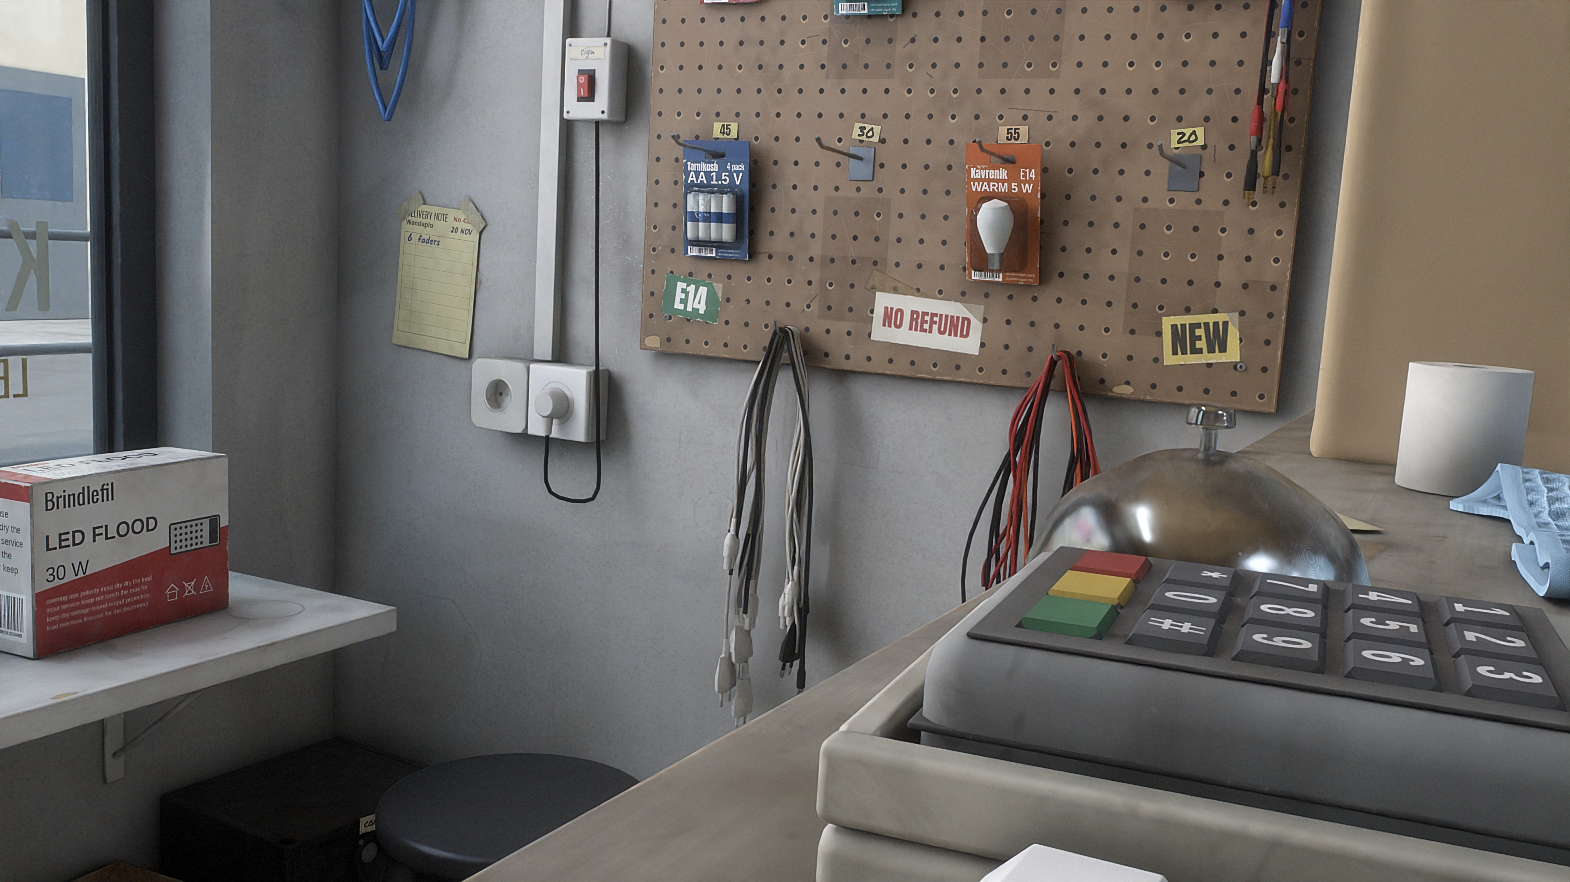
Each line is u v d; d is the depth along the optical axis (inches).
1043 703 7.20
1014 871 6.34
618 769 62.32
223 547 59.40
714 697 63.99
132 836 64.95
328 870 63.18
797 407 58.86
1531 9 26.60
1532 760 6.41
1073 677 7.18
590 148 63.95
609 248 64.05
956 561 57.75
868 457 59.11
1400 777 6.60
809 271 58.53
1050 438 55.34
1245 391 50.89
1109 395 53.23
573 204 64.72
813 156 57.89
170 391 67.20
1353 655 7.25
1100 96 52.18
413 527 71.40
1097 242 52.81
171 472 56.38
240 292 66.67
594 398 63.96
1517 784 6.42
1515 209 27.09
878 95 56.27
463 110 67.09
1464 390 24.34
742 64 58.96
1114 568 9.01
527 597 68.44
